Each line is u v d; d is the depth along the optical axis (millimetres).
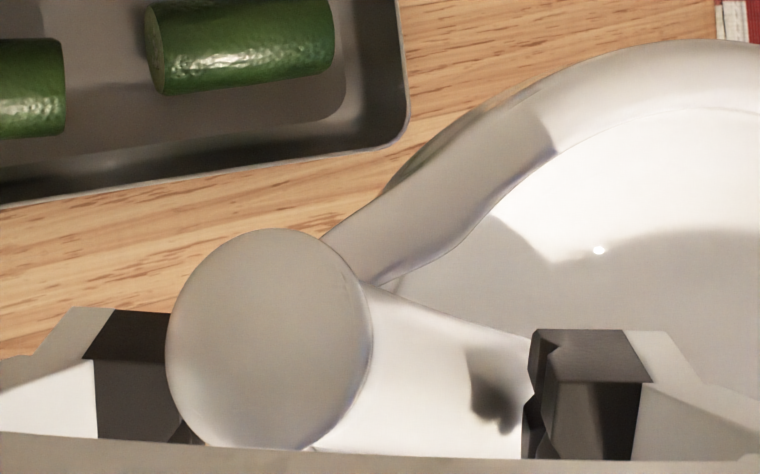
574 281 166
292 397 83
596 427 99
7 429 88
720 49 119
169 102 361
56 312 355
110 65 352
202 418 87
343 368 83
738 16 450
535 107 114
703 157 149
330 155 354
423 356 98
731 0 448
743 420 88
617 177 154
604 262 165
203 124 366
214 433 87
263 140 373
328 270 86
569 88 114
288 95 377
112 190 328
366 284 96
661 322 169
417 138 400
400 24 359
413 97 398
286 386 83
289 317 84
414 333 97
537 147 114
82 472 59
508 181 113
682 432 93
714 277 165
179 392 89
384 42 369
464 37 404
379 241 111
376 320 91
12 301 349
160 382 98
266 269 86
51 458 60
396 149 397
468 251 153
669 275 166
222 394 85
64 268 355
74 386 95
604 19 427
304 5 343
